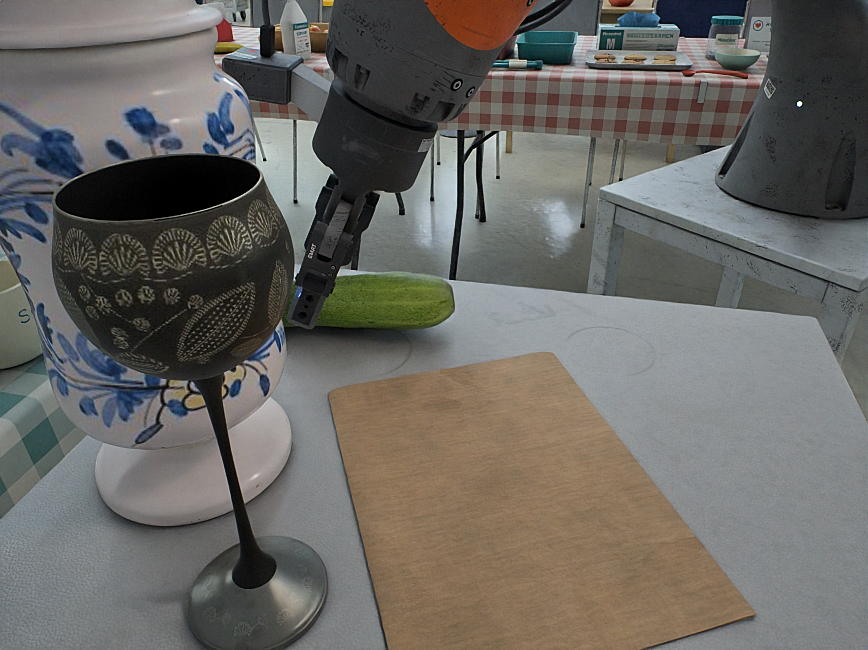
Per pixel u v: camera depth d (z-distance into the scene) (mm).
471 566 326
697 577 319
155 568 329
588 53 2054
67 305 198
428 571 324
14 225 258
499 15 364
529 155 3620
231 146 279
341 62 392
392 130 406
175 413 309
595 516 352
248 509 361
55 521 355
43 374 641
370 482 374
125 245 183
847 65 803
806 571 323
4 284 684
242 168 230
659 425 417
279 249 211
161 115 251
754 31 2083
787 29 835
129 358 203
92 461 395
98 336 198
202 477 357
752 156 906
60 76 235
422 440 405
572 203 3005
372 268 2469
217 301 195
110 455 375
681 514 354
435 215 2903
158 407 305
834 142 836
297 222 2854
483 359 481
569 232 2729
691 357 480
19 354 644
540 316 532
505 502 362
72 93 240
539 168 3430
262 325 214
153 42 245
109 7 237
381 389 448
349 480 376
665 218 897
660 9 2840
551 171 3387
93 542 343
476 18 359
